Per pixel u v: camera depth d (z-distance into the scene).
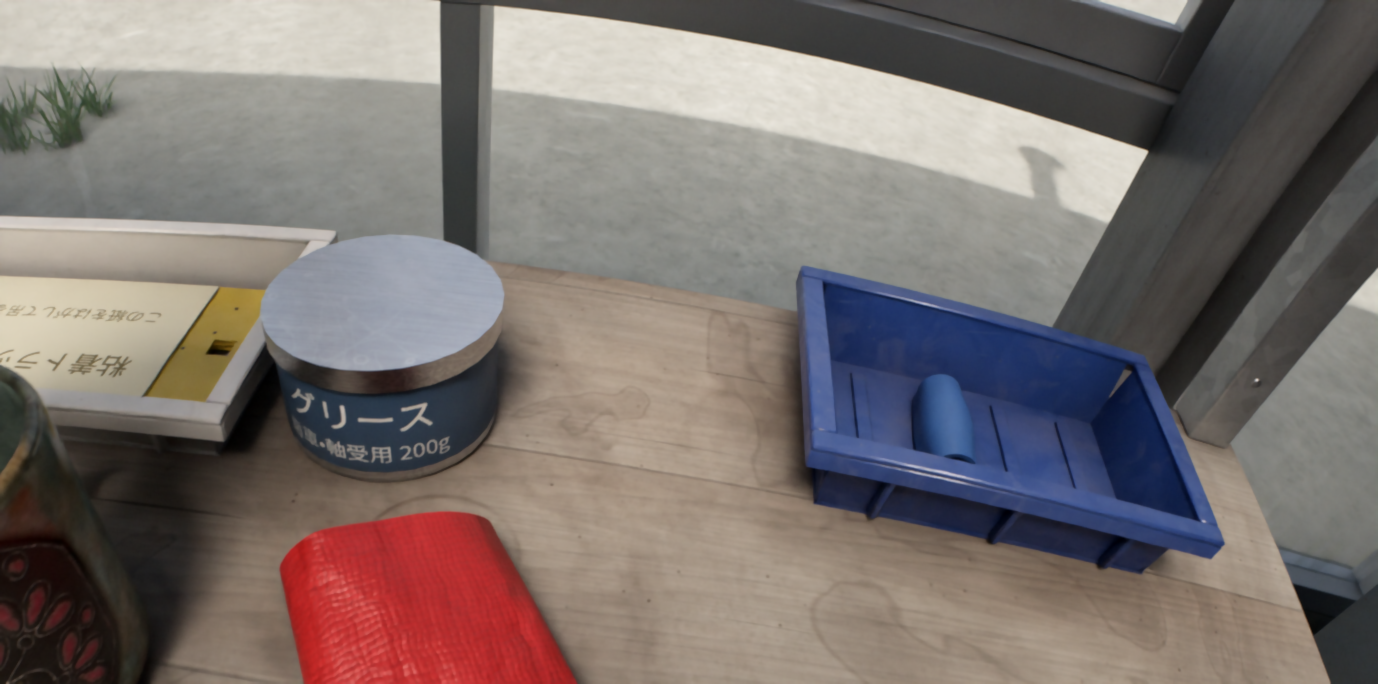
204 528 0.331
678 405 0.399
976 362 0.419
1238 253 0.562
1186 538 0.336
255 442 0.359
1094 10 0.509
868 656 0.333
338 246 0.341
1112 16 0.509
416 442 0.337
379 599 0.275
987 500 0.338
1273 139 0.487
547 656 0.294
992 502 0.339
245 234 0.389
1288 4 0.416
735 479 0.376
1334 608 0.953
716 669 0.322
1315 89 0.457
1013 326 0.400
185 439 0.345
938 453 0.375
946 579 0.360
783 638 0.333
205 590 0.316
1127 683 0.342
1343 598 0.934
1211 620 0.370
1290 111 0.471
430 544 0.291
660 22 0.543
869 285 0.400
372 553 0.281
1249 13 0.447
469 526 0.305
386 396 0.312
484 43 0.585
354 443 0.332
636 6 0.534
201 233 0.389
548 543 0.345
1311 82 0.455
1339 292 0.352
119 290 0.392
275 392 0.377
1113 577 0.375
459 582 0.289
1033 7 0.516
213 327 0.383
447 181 0.675
